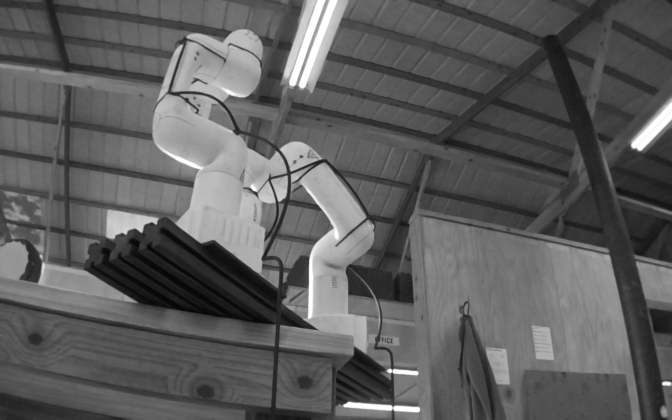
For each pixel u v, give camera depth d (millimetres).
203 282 709
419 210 3391
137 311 761
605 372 3187
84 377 701
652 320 5963
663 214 4559
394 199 8094
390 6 4767
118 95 6704
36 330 710
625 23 4298
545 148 7176
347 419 7721
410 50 5435
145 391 723
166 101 870
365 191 7969
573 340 3243
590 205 8428
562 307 3353
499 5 4495
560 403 2945
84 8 5063
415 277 3246
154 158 7363
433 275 3189
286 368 796
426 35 5135
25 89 6473
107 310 748
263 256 770
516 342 3113
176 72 892
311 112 6984
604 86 5404
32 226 7882
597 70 4019
